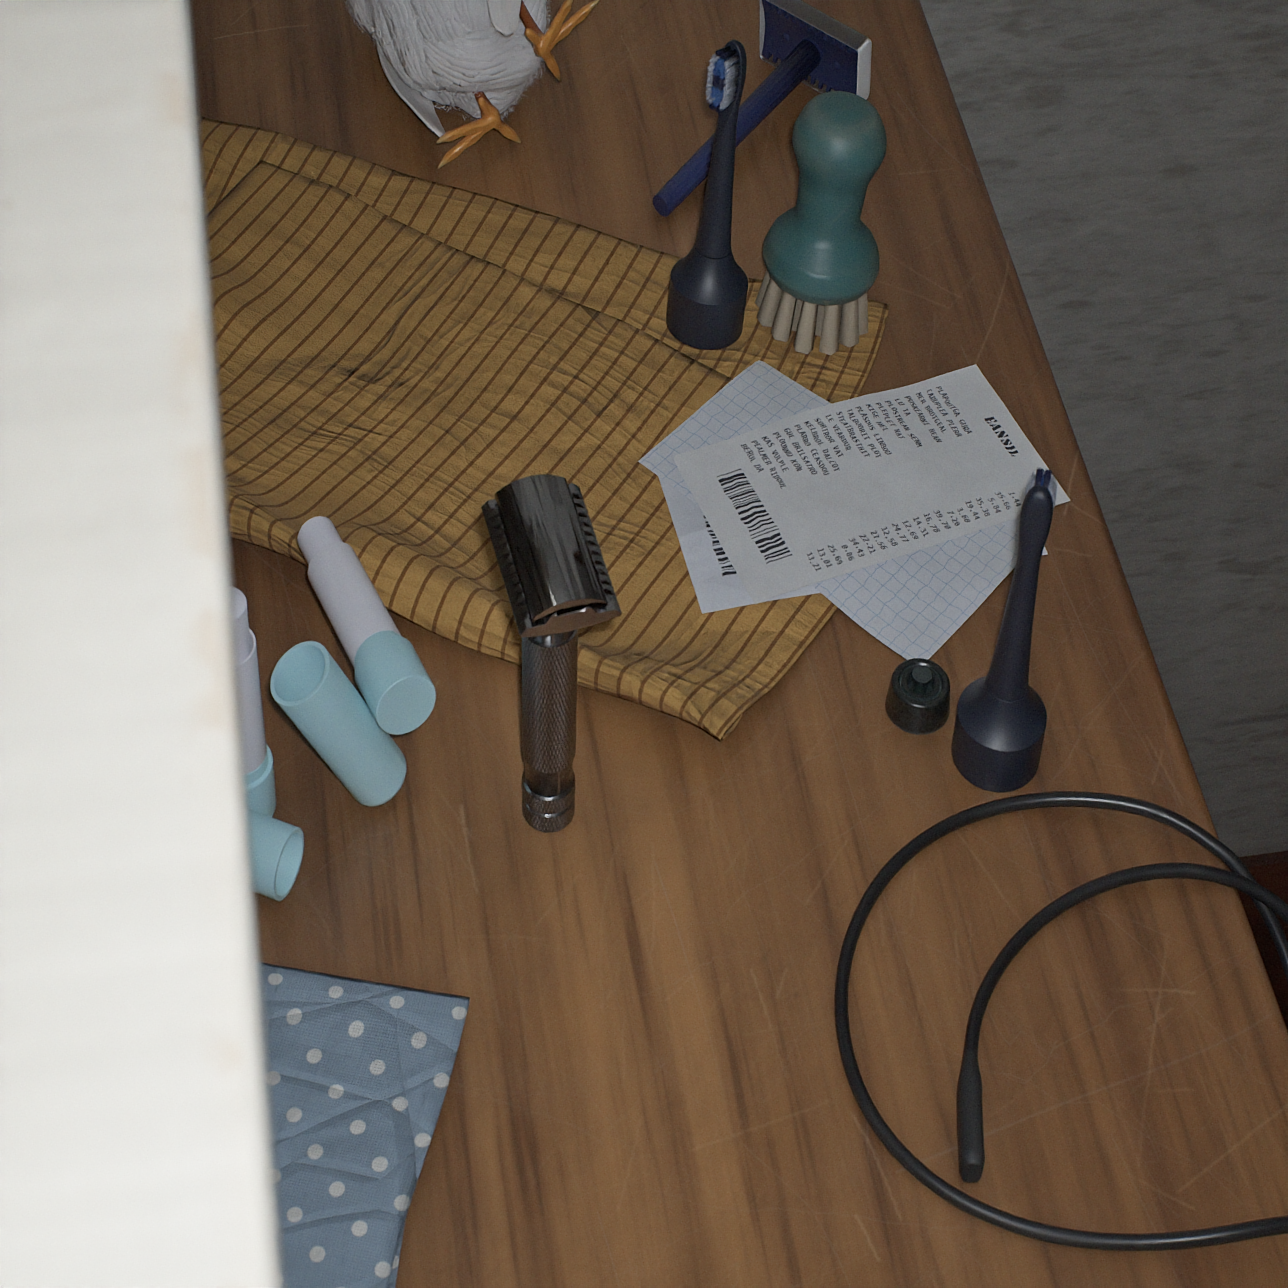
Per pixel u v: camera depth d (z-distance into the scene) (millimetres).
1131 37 1244
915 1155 713
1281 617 1535
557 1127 715
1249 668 1560
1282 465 1451
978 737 782
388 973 745
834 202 876
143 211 299
